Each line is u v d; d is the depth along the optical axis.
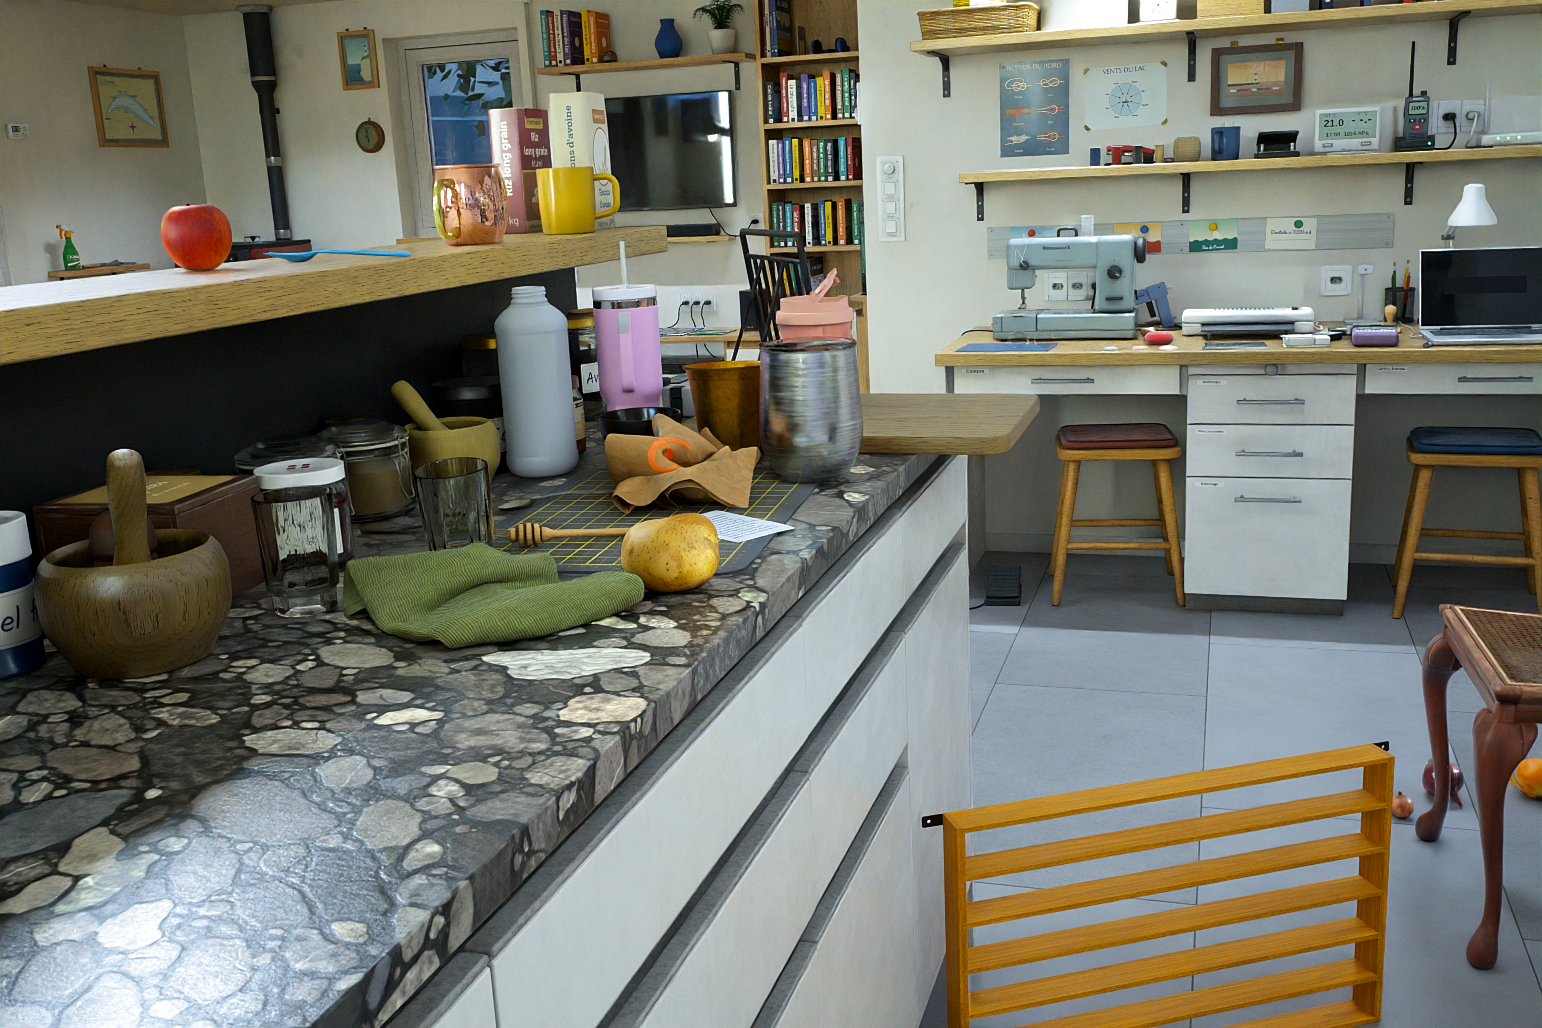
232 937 0.668
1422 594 4.012
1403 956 2.225
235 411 1.500
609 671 1.008
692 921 1.094
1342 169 4.119
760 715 1.207
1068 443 3.989
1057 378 3.886
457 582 1.136
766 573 1.238
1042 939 1.928
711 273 7.294
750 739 1.183
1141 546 4.008
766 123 6.770
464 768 0.851
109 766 0.881
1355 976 2.043
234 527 1.241
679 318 7.403
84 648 1.018
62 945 0.669
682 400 2.058
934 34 4.127
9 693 1.024
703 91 7.089
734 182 7.068
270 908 0.694
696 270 7.315
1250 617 3.886
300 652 1.084
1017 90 4.339
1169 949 2.277
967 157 4.430
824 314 1.634
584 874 0.878
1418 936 2.279
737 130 7.082
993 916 1.863
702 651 1.041
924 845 1.902
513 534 1.343
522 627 1.079
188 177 7.956
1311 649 3.613
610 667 1.017
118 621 1.011
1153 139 4.255
